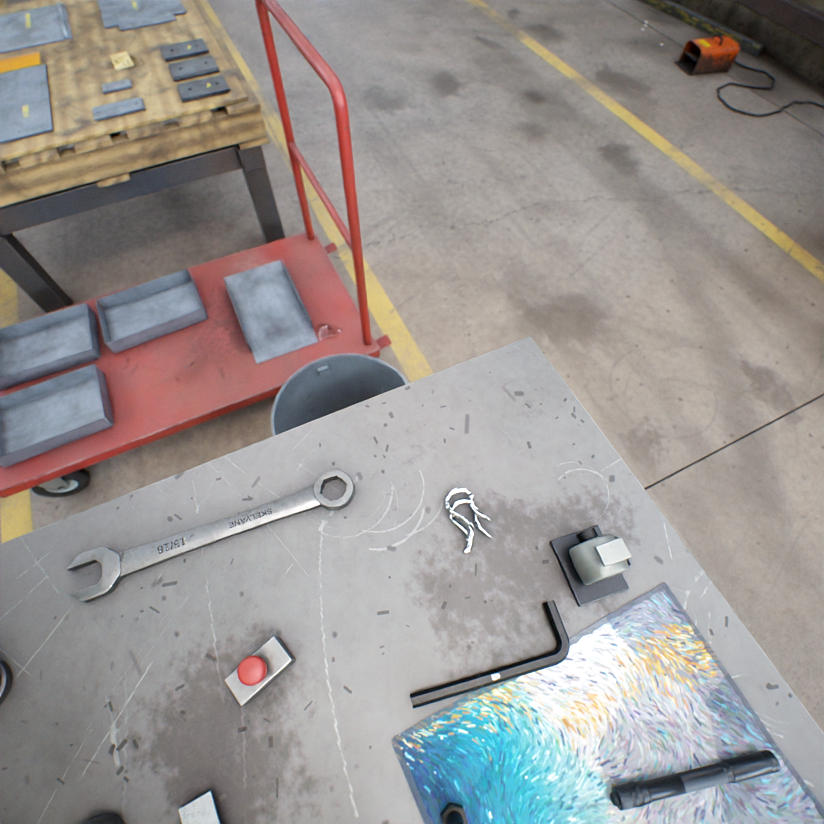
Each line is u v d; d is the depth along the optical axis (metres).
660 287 1.828
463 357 1.649
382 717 0.369
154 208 2.045
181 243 1.932
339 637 0.398
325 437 0.492
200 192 2.100
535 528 0.446
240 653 0.391
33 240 1.943
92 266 1.865
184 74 1.438
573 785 0.346
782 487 1.416
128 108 1.346
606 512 0.454
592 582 0.389
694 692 0.377
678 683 0.380
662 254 1.922
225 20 3.012
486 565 0.429
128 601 0.410
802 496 1.402
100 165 1.353
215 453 1.460
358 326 1.434
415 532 0.444
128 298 1.469
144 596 0.412
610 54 2.809
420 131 2.353
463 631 0.401
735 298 1.805
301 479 0.469
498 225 1.997
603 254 1.917
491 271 1.859
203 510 0.452
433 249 1.919
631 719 0.368
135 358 1.370
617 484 0.469
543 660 0.380
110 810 0.336
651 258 1.909
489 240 1.949
